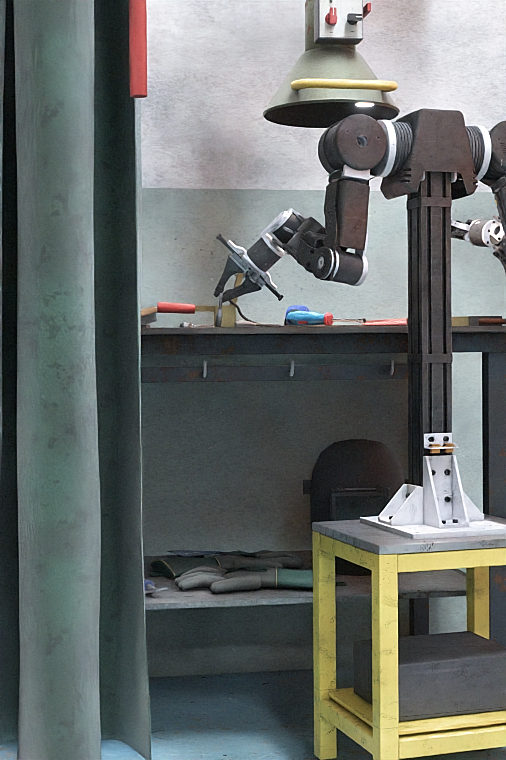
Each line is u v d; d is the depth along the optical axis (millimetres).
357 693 2334
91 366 1437
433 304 2266
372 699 2120
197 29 3055
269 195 3092
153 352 2413
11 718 1575
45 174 1398
